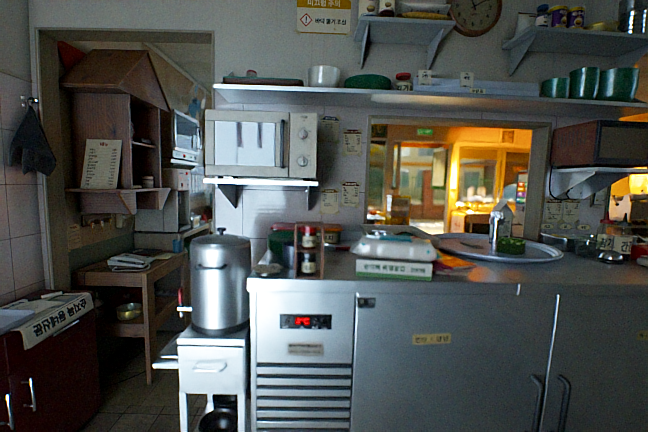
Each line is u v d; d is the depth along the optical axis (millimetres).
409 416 1021
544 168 1542
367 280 926
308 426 1015
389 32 1346
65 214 1617
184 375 936
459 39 1462
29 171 1386
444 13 1315
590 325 1002
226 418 1087
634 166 1341
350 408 1034
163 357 993
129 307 1977
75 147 1745
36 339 1147
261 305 964
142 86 1840
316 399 1013
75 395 1405
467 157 5826
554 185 1542
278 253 1137
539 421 987
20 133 1349
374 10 1326
